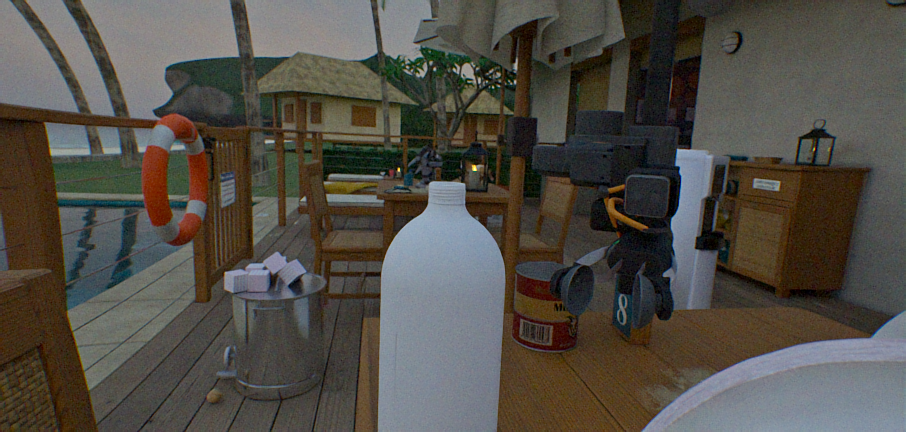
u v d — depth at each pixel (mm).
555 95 8980
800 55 3831
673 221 2544
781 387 149
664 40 782
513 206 1614
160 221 1958
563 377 569
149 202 1905
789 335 737
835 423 143
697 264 2482
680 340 696
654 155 788
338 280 3355
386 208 2316
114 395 1842
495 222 5685
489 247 280
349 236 2706
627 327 679
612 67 6831
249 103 8972
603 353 640
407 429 278
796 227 3310
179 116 2113
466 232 275
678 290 2556
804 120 3772
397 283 270
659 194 477
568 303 371
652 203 483
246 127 3643
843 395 143
